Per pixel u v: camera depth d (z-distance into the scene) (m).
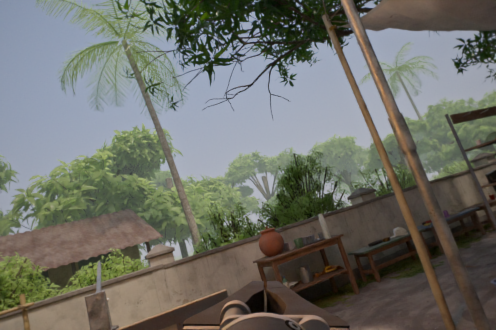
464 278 1.055
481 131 18.810
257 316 0.141
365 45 1.239
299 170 7.565
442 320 2.670
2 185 19.082
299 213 7.038
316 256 4.824
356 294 4.166
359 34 1.252
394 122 1.174
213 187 24.865
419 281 3.912
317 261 4.805
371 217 5.370
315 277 4.345
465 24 2.777
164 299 3.960
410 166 1.152
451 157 20.995
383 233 5.354
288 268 4.622
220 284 4.241
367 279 4.777
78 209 14.049
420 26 2.930
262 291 0.224
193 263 4.206
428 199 1.115
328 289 4.724
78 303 3.659
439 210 1.102
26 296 4.682
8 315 3.405
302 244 4.165
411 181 8.336
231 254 4.408
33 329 3.456
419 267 4.557
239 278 4.347
